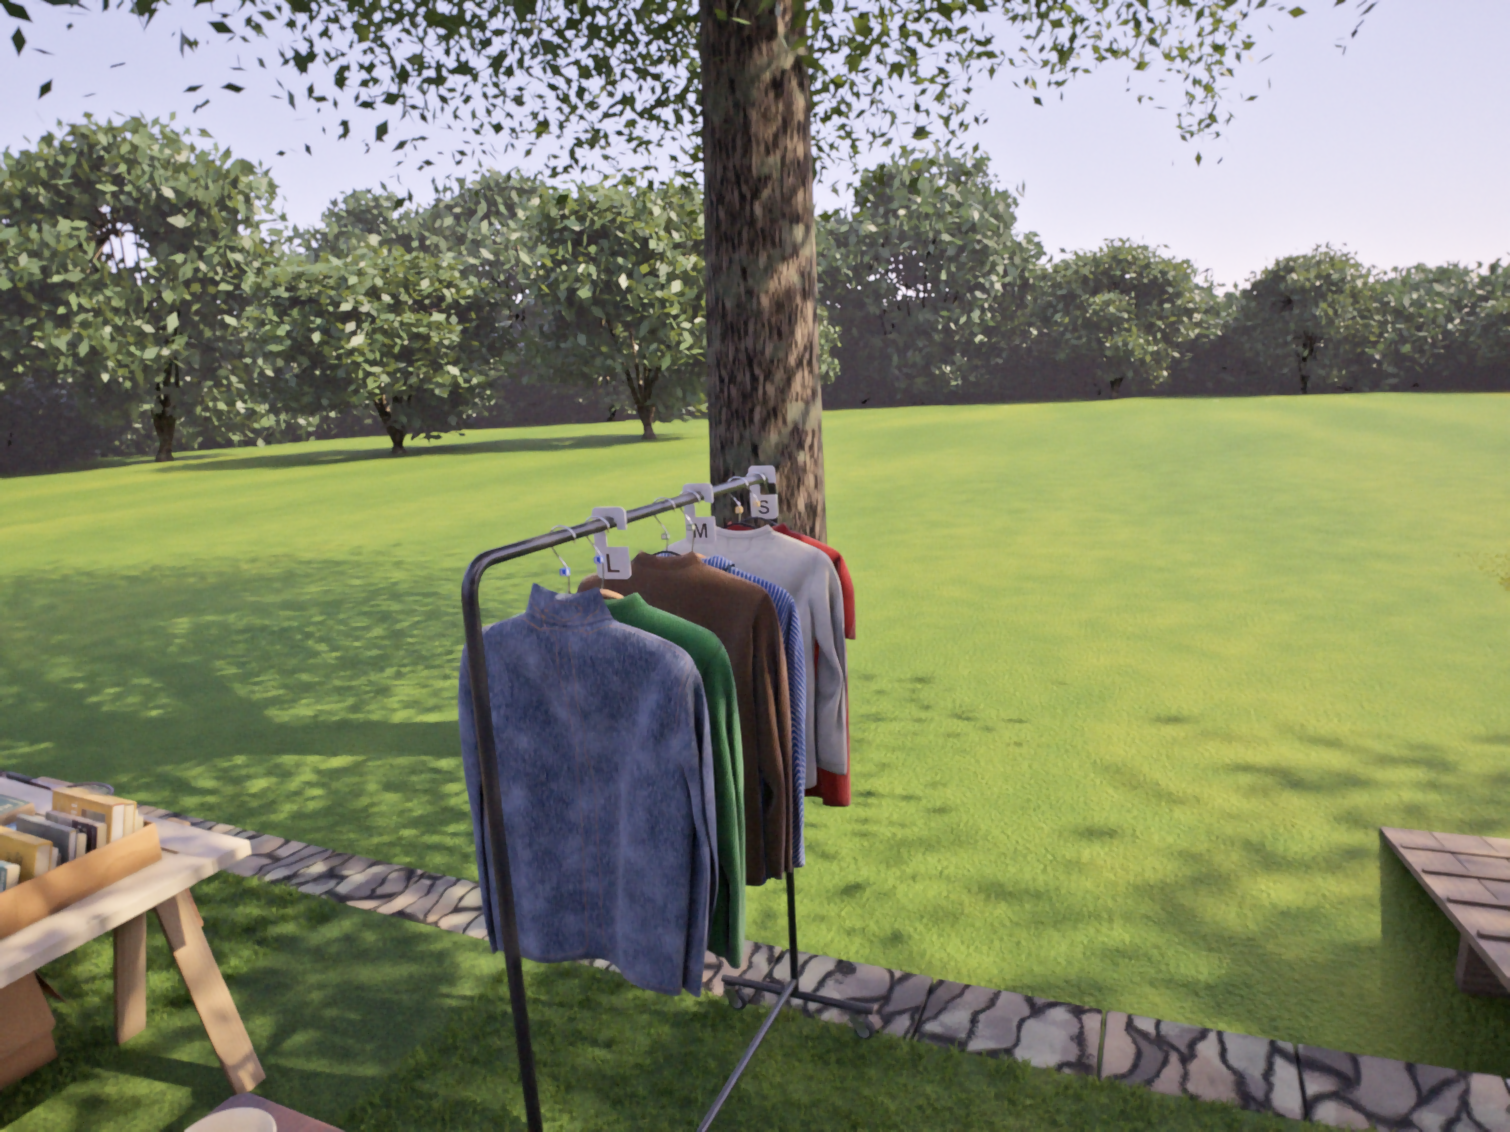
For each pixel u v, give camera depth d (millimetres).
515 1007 1455
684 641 1591
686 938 1587
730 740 1617
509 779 1657
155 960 3078
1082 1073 2374
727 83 5043
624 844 1602
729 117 5084
